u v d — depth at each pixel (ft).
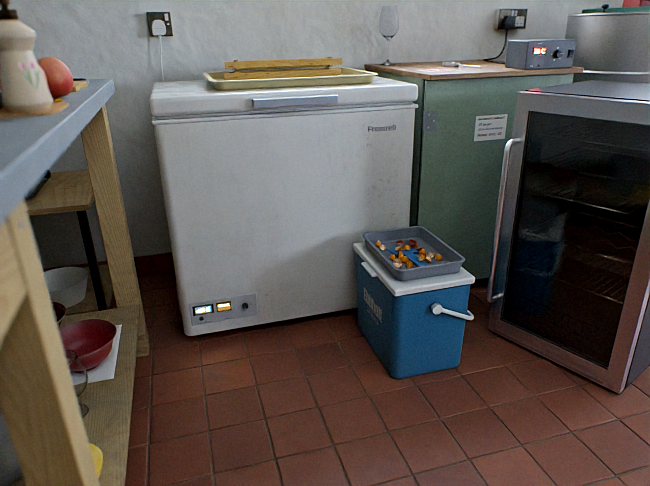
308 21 6.809
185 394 5.008
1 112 2.695
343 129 5.324
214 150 5.018
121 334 4.844
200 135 4.925
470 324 6.098
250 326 6.141
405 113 5.460
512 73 5.656
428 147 5.840
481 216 6.424
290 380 5.182
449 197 6.178
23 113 2.647
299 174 5.369
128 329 4.924
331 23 6.905
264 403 4.869
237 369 5.365
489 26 7.576
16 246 1.883
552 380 5.110
